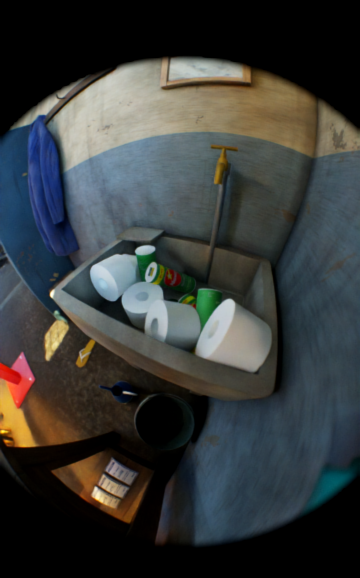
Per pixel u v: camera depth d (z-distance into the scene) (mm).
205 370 198
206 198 367
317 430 67
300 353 179
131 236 464
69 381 778
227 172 256
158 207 444
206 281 571
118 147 276
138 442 582
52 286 846
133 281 442
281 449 95
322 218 161
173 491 246
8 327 945
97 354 965
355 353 70
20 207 364
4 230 322
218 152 241
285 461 72
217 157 254
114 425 637
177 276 456
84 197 483
